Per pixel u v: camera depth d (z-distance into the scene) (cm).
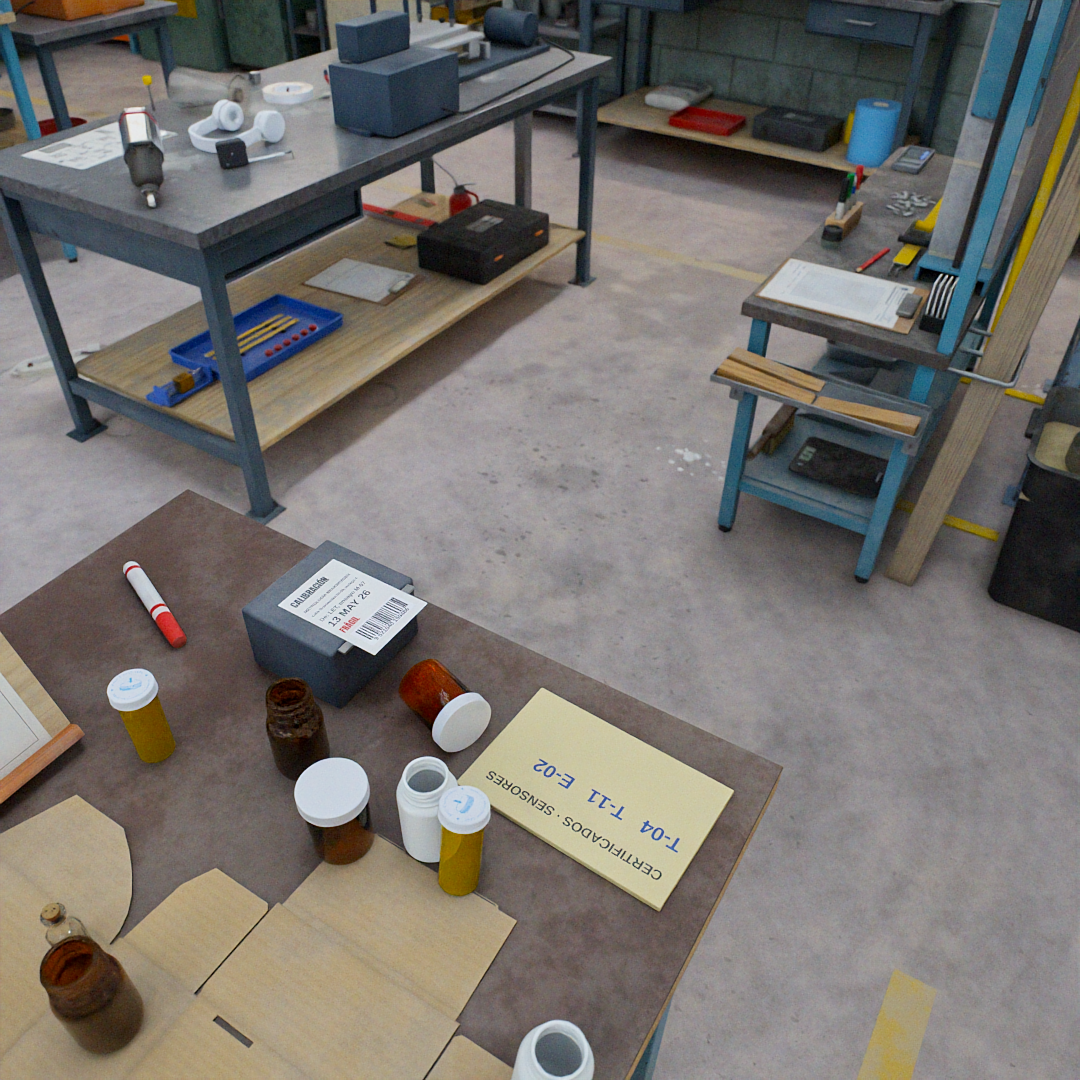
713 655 199.6
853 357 260.1
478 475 247.7
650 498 241.4
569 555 223.6
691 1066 136.0
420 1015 64.4
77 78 549.4
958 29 388.7
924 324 182.6
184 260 197.1
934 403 247.9
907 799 172.4
